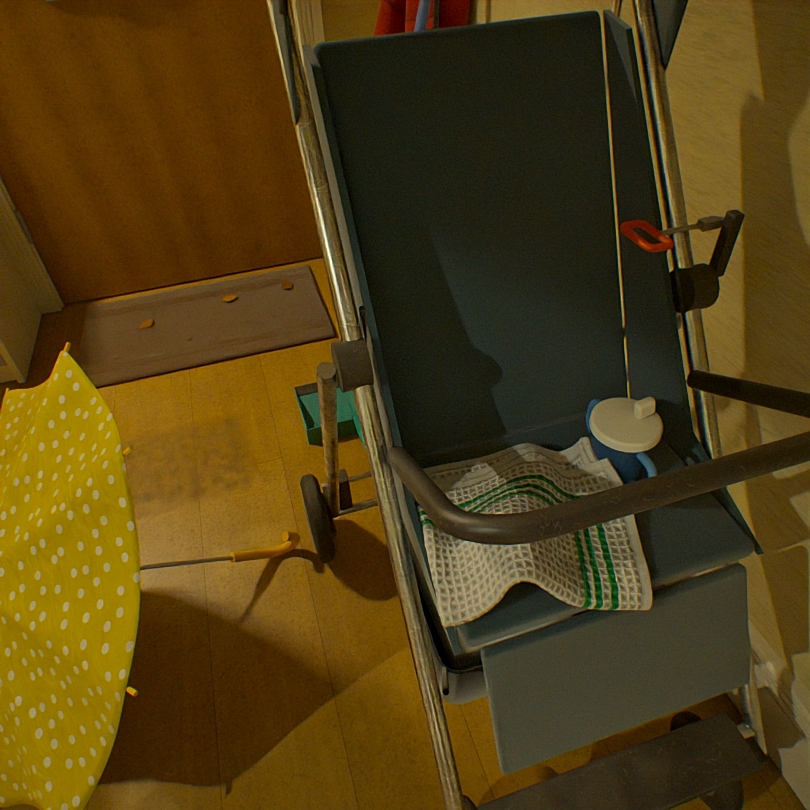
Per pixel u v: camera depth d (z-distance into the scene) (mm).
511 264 720
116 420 1510
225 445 1430
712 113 754
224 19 1556
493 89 668
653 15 651
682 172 827
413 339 712
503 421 765
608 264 751
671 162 668
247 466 1378
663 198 684
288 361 1656
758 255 736
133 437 1463
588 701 622
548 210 716
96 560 729
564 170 709
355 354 597
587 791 707
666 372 724
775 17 643
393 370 715
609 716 633
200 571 1180
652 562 622
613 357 783
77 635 708
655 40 653
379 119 647
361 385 610
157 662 1050
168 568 1189
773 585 841
